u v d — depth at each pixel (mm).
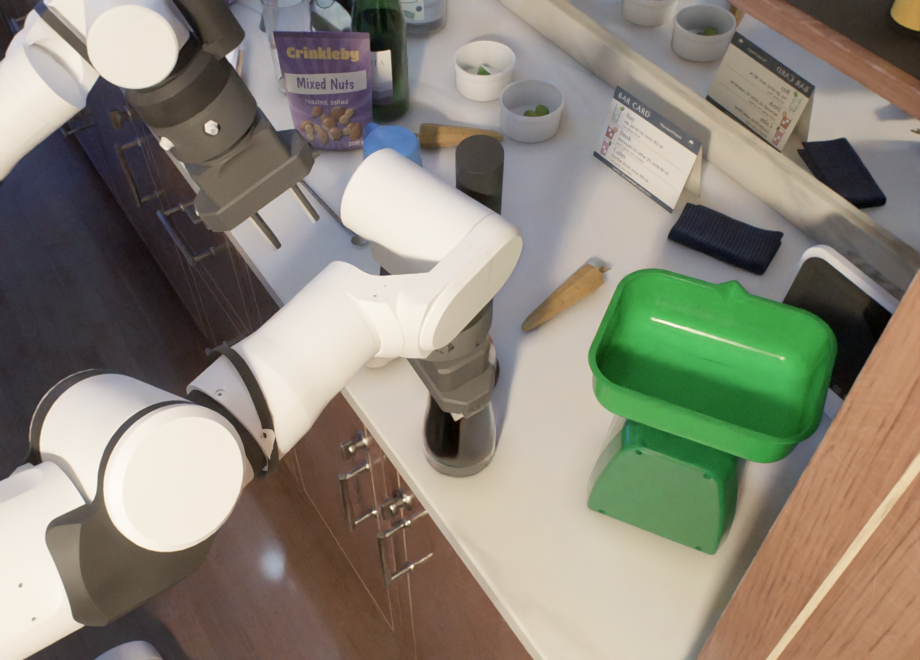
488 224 607
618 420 873
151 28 672
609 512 909
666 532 890
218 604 1855
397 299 577
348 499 1242
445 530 936
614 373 802
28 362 2271
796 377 787
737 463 810
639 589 872
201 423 479
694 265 1125
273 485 2019
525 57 1408
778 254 1129
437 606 1230
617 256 1140
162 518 472
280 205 1229
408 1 1403
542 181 1233
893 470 366
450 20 1480
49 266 2474
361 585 1740
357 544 1572
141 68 691
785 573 467
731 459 802
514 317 1087
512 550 903
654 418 740
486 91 1328
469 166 631
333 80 1208
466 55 1365
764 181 1168
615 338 812
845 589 429
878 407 358
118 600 475
